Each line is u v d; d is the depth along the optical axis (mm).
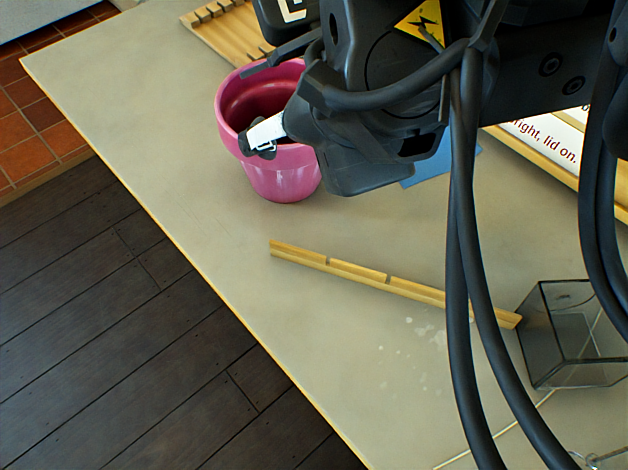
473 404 139
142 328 1338
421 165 642
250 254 573
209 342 1313
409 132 187
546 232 584
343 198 615
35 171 1652
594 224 174
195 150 663
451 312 148
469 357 144
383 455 453
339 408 477
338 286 548
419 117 181
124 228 1518
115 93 727
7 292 1403
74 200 1581
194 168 646
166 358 1291
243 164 560
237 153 522
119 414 1215
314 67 179
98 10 2149
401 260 565
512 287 545
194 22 790
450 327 148
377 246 576
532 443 112
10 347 1314
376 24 174
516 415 117
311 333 519
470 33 173
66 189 1606
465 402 139
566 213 598
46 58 774
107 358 1293
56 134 1742
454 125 150
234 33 789
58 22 2105
